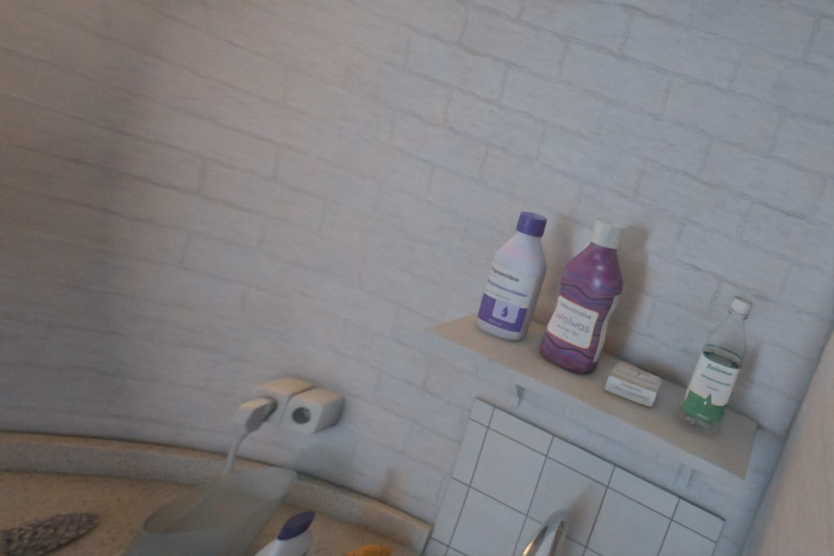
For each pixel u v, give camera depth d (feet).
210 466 3.784
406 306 3.429
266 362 3.721
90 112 3.658
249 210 3.596
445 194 3.256
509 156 3.115
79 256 3.816
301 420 3.572
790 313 2.805
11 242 3.851
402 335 3.464
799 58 2.640
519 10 2.986
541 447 3.269
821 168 2.675
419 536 3.531
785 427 2.890
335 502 3.647
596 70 2.915
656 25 2.801
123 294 3.816
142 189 3.694
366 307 3.505
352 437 3.650
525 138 3.075
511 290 2.733
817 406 2.262
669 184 2.889
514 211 3.152
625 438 3.148
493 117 3.110
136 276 3.788
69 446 3.890
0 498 3.792
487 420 3.345
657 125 2.866
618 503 3.178
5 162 3.777
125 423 3.917
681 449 2.342
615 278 2.621
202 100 3.533
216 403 3.817
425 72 3.183
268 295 3.656
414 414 3.515
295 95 3.409
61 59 3.626
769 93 2.696
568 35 2.932
